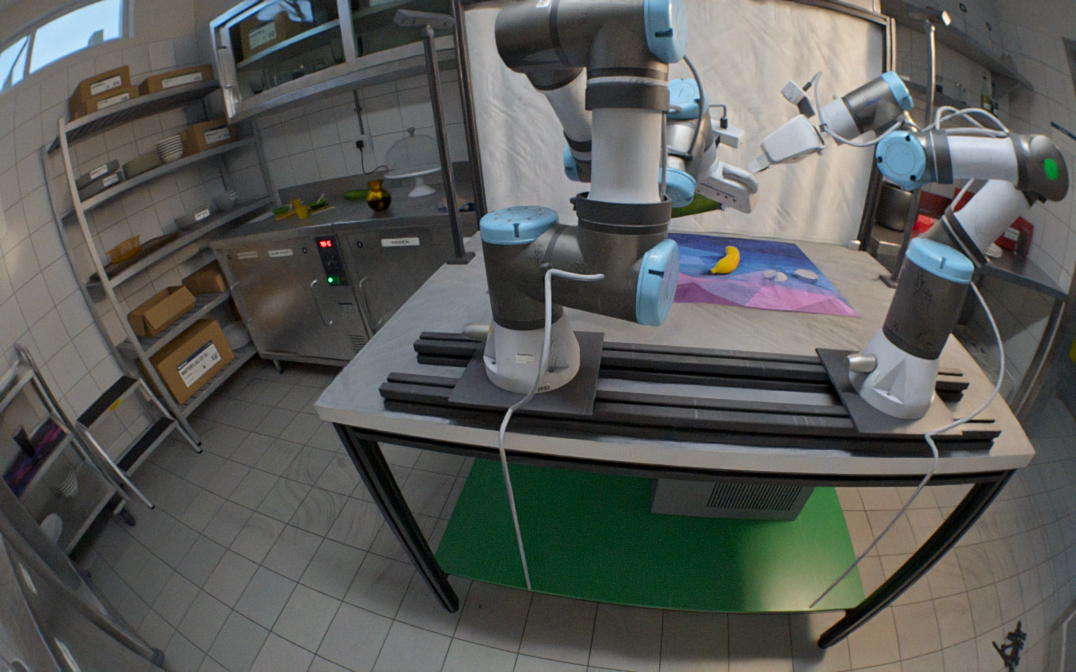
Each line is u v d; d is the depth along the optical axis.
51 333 1.124
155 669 0.587
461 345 0.618
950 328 0.330
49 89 0.695
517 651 0.991
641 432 0.482
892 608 0.860
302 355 2.016
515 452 0.565
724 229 1.086
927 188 1.283
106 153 1.254
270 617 1.054
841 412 0.426
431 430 0.551
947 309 0.317
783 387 0.523
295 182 2.060
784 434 0.442
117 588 1.021
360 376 0.642
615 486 1.177
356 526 1.368
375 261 1.588
